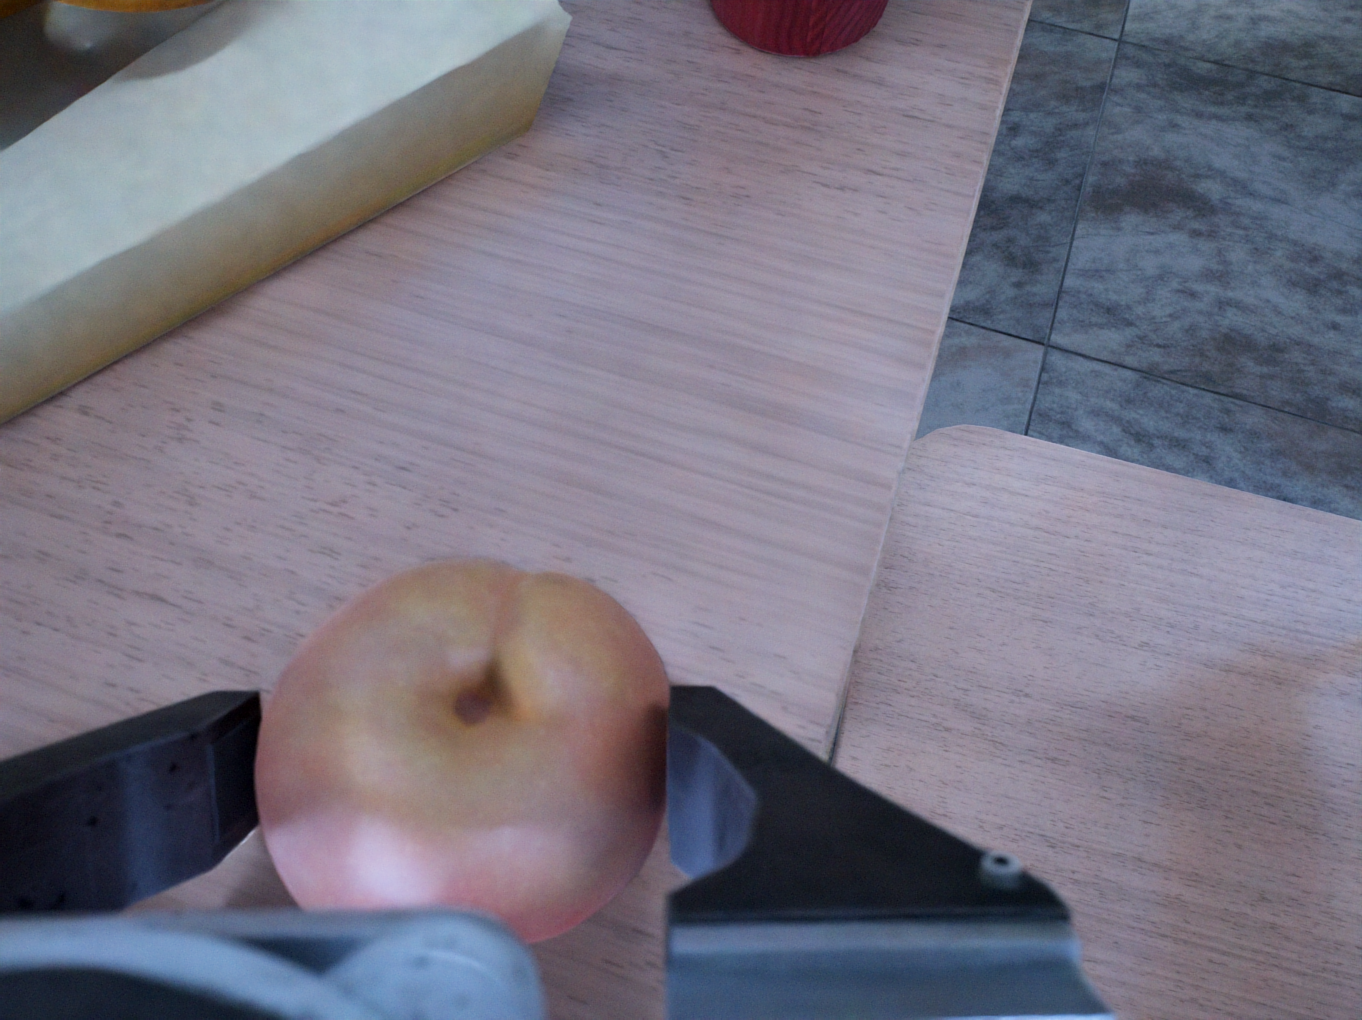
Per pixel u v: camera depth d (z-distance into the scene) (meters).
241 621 0.223
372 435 0.242
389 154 0.255
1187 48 1.321
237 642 0.221
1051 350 1.124
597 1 0.305
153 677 0.217
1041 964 0.081
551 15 0.255
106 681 0.217
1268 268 1.168
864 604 0.223
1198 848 0.479
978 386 1.105
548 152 0.280
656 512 0.233
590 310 0.257
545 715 0.145
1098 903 0.469
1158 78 1.298
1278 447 1.068
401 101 0.246
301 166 0.241
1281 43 1.322
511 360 0.251
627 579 0.226
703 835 0.136
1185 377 1.107
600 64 0.294
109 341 0.244
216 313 0.258
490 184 0.275
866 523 0.231
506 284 0.261
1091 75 1.302
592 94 0.289
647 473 0.237
